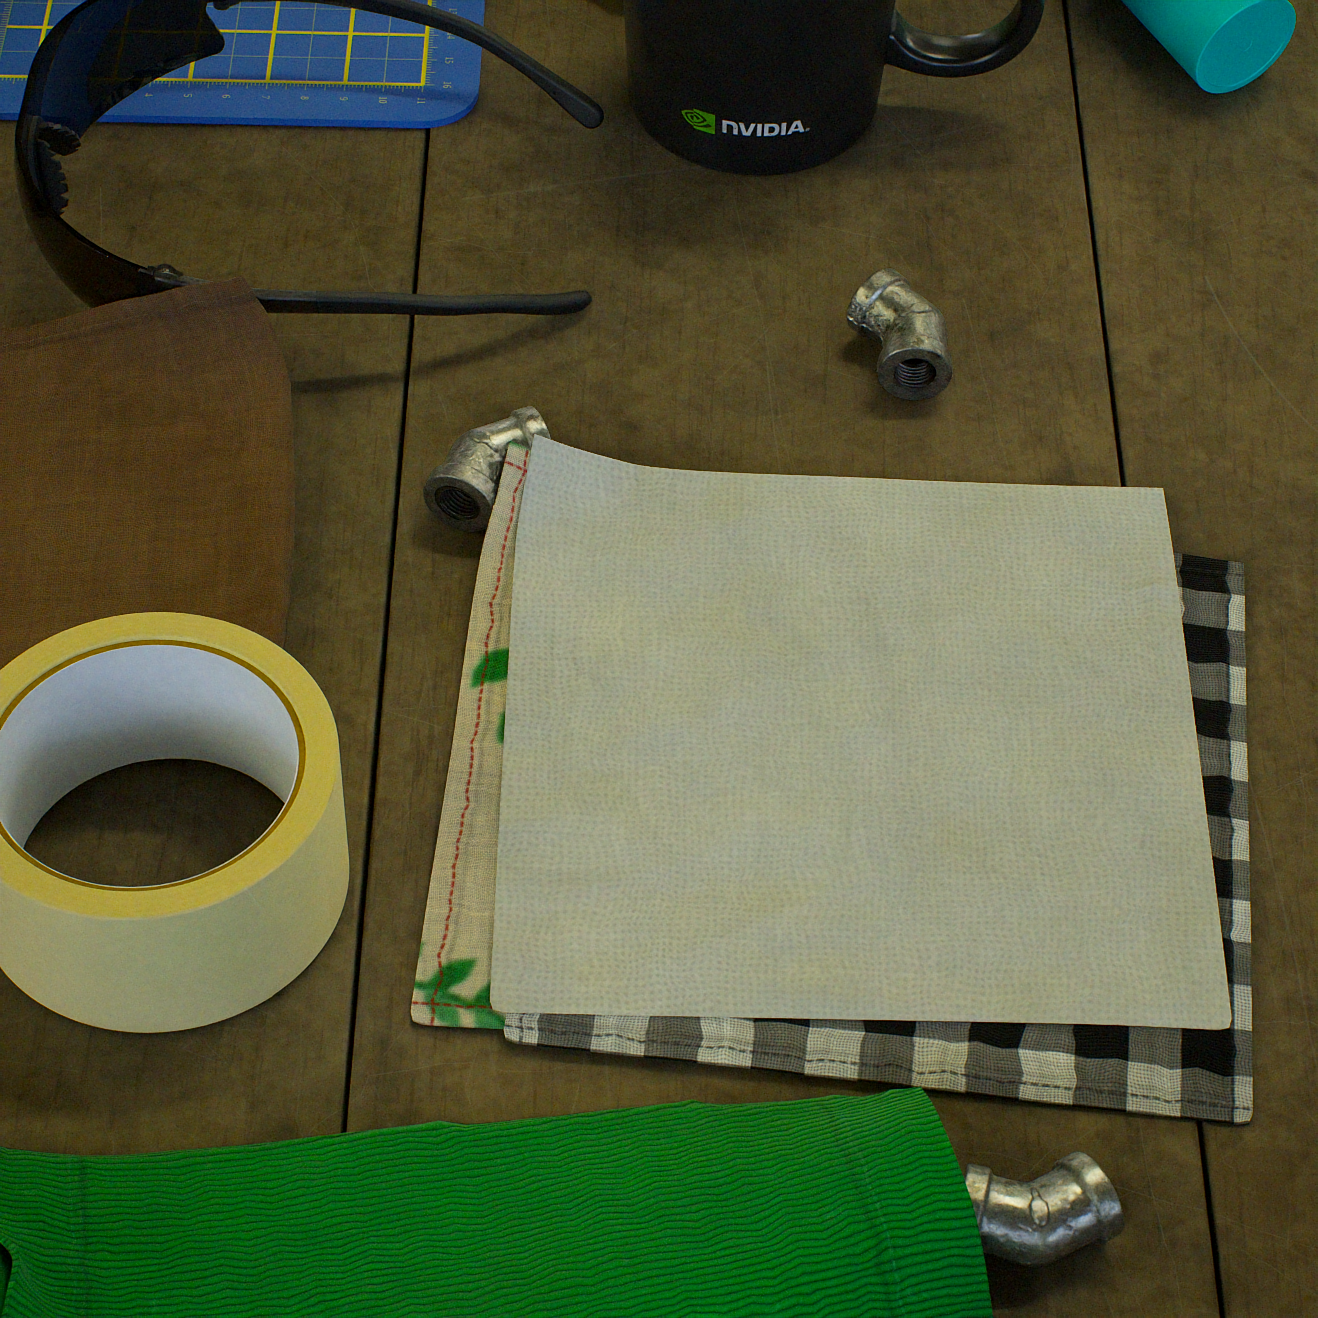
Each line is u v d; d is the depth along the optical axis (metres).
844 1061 0.776
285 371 0.912
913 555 0.884
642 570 0.878
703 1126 0.760
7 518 0.887
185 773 0.835
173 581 0.871
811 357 0.941
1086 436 0.922
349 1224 0.738
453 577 0.881
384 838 0.822
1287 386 0.938
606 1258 0.726
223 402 0.912
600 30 1.039
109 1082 0.772
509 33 1.037
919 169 0.997
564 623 0.865
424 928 0.801
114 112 1.002
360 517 0.896
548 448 0.888
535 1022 0.781
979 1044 0.780
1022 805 0.827
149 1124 0.765
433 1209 0.742
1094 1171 0.736
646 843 0.817
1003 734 0.843
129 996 0.767
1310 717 0.855
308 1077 0.775
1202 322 0.955
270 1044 0.781
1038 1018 0.784
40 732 0.801
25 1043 0.779
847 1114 0.757
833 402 0.929
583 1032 0.780
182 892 0.747
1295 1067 0.782
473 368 0.935
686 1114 0.764
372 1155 0.754
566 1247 0.730
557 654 0.857
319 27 1.032
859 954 0.795
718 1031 0.781
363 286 0.958
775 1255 0.723
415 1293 0.721
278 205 0.981
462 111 1.007
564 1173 0.750
